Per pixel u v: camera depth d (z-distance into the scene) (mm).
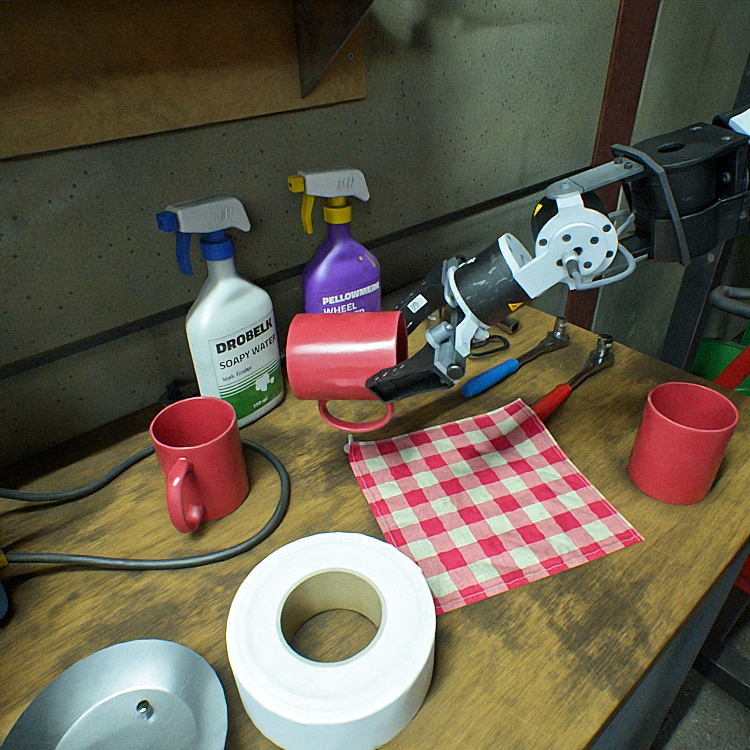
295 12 646
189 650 436
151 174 639
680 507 589
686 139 422
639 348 1846
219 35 607
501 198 1084
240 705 437
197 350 638
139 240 660
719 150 397
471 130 940
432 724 423
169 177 653
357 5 573
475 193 1011
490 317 466
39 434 676
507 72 940
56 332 641
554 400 711
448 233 1007
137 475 644
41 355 649
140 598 515
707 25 1296
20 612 506
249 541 554
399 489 616
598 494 605
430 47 818
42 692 413
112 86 561
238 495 594
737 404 727
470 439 681
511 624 487
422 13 785
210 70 615
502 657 464
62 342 650
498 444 672
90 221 617
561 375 787
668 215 422
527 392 757
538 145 1072
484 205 1060
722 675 1171
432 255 1003
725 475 625
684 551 545
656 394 603
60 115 543
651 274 1665
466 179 981
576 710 429
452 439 681
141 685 438
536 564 535
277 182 746
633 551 546
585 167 1213
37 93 525
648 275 1654
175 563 536
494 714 428
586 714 427
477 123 943
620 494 606
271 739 413
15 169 554
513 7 890
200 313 621
